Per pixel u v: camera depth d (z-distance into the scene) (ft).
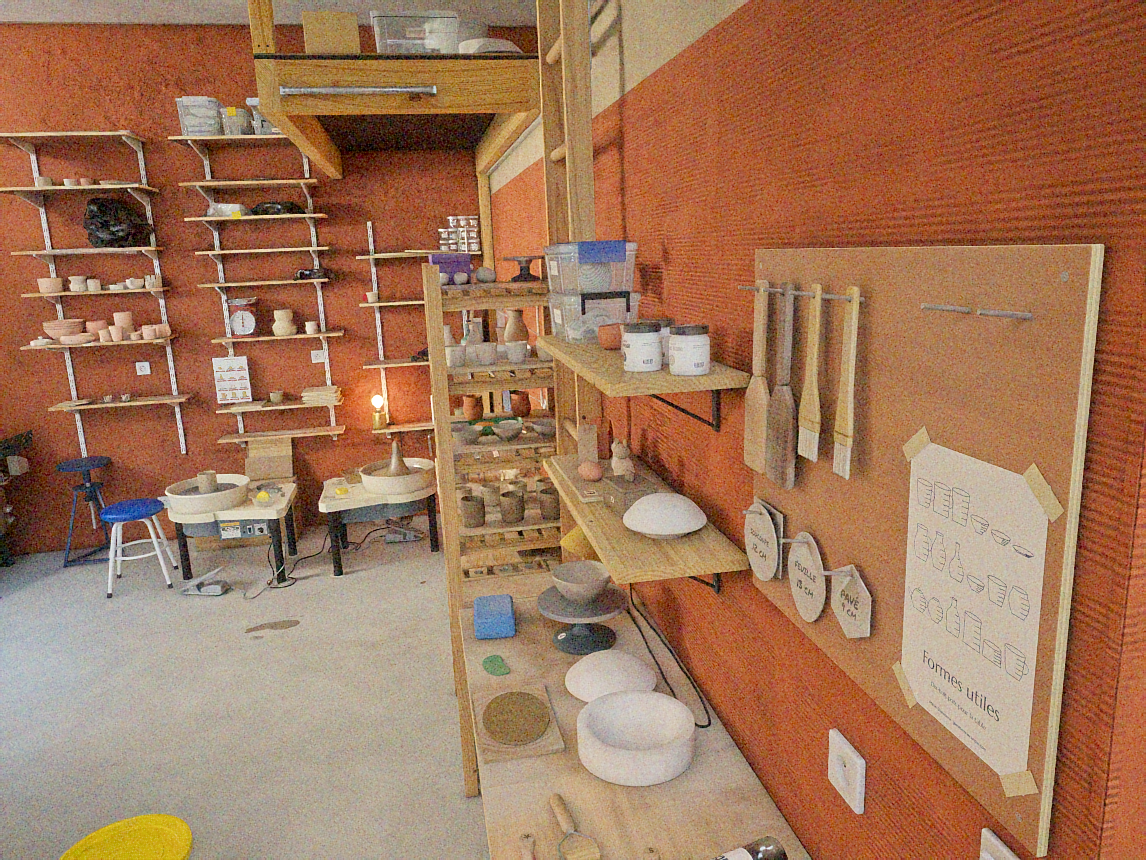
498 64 9.559
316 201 17.413
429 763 9.867
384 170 17.556
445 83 9.491
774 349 3.983
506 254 15.468
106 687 11.963
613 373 4.600
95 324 16.534
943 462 2.741
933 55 2.710
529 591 9.187
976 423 2.564
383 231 17.806
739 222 4.409
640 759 4.676
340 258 17.739
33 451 17.350
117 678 12.211
